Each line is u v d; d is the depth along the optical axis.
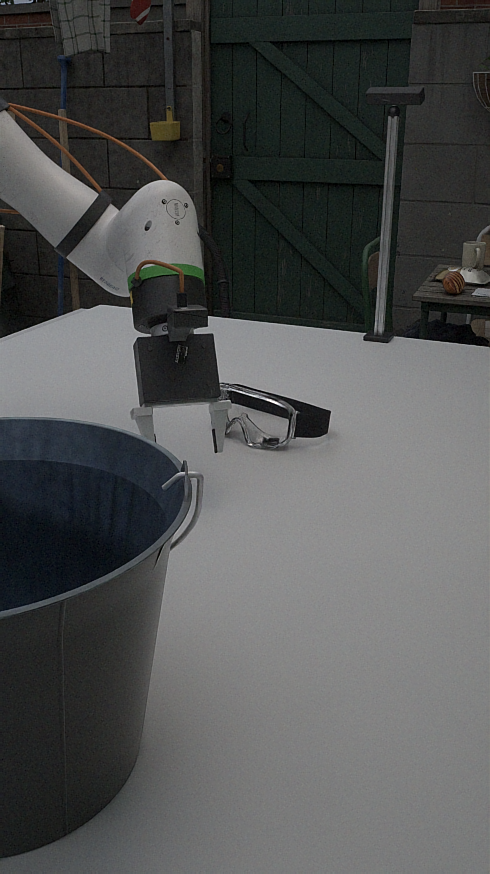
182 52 3.410
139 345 1.024
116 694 0.548
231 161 3.629
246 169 3.625
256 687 0.733
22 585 0.742
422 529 1.014
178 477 0.583
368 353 1.755
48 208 1.104
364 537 0.994
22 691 0.481
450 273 2.438
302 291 3.758
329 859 0.561
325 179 3.507
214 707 0.708
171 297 1.014
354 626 0.821
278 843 0.574
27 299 4.183
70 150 3.778
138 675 0.573
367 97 1.684
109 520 0.701
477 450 1.253
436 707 0.708
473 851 0.567
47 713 0.502
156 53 3.454
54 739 0.518
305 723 0.690
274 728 0.684
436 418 1.384
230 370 1.634
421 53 3.061
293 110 3.473
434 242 3.301
